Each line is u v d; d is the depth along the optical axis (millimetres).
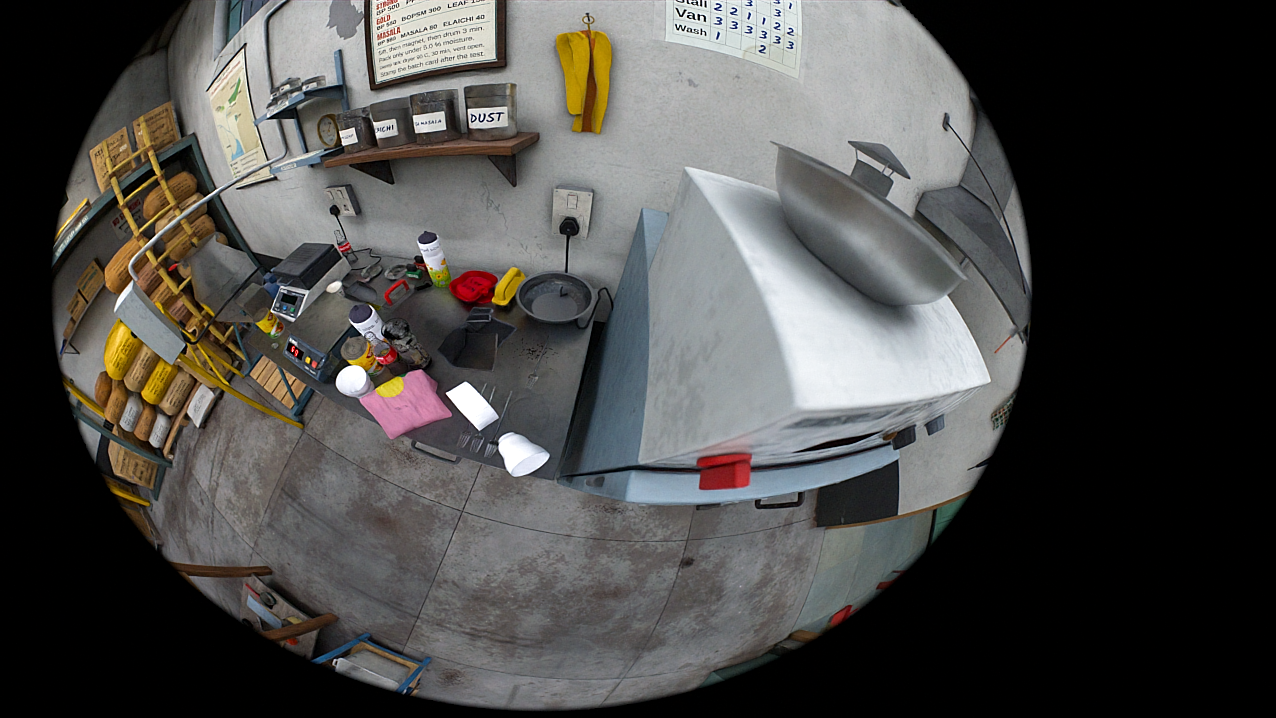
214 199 968
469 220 792
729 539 623
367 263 945
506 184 670
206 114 457
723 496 159
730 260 140
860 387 56
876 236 67
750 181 483
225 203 1062
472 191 708
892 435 70
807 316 87
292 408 1077
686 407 149
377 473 947
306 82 354
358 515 736
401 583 469
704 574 486
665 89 392
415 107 407
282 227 1077
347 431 1097
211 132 568
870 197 61
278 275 680
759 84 303
